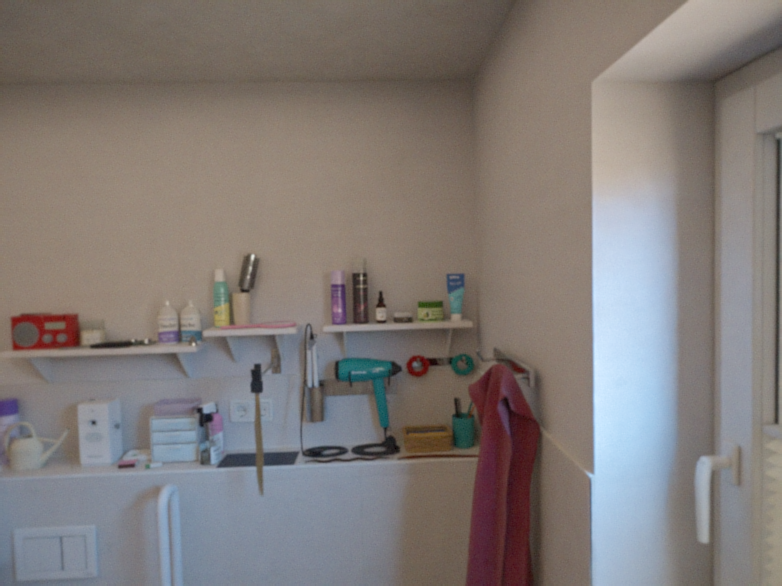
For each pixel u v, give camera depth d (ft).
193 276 5.973
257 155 5.946
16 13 4.225
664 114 2.889
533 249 3.959
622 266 2.916
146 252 5.937
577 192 3.098
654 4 2.225
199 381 5.997
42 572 5.363
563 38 3.248
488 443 3.962
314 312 6.054
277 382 6.038
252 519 5.483
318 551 5.530
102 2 4.089
